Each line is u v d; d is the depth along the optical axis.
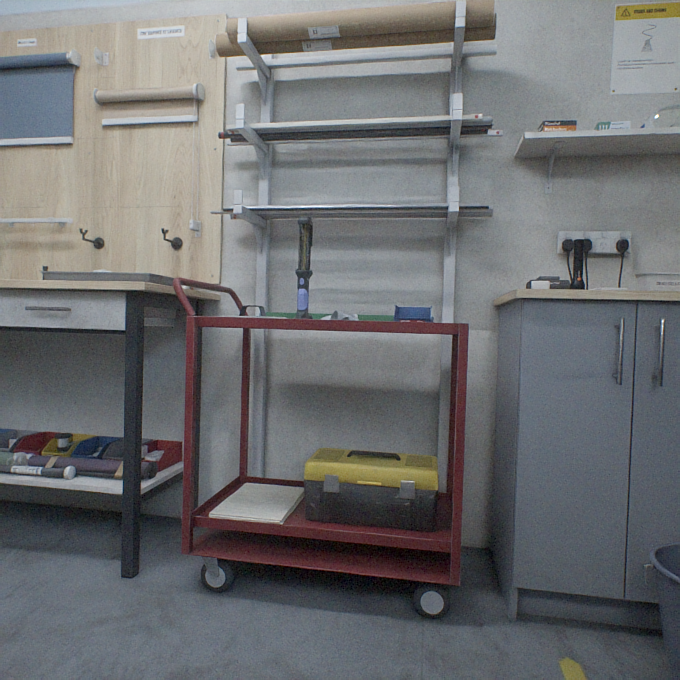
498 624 1.428
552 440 1.402
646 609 1.429
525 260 1.884
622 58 1.814
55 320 1.650
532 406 1.409
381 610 1.481
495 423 1.901
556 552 1.405
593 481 1.386
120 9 2.144
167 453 1.908
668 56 1.788
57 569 1.666
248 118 2.057
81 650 1.263
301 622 1.409
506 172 1.890
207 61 2.062
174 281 1.528
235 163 2.069
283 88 2.030
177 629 1.360
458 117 1.625
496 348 1.907
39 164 2.202
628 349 1.365
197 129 2.075
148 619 1.402
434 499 1.529
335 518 1.586
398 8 1.668
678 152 1.778
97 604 1.469
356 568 1.459
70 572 1.649
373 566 1.474
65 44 2.170
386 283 1.973
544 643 1.347
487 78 1.895
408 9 1.662
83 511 2.174
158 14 2.115
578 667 1.253
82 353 2.204
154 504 2.158
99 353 2.190
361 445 2.001
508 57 1.881
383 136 1.873
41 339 2.237
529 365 1.409
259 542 1.613
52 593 1.520
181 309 1.894
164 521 2.093
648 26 1.798
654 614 1.425
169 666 1.213
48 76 2.170
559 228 1.861
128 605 1.468
